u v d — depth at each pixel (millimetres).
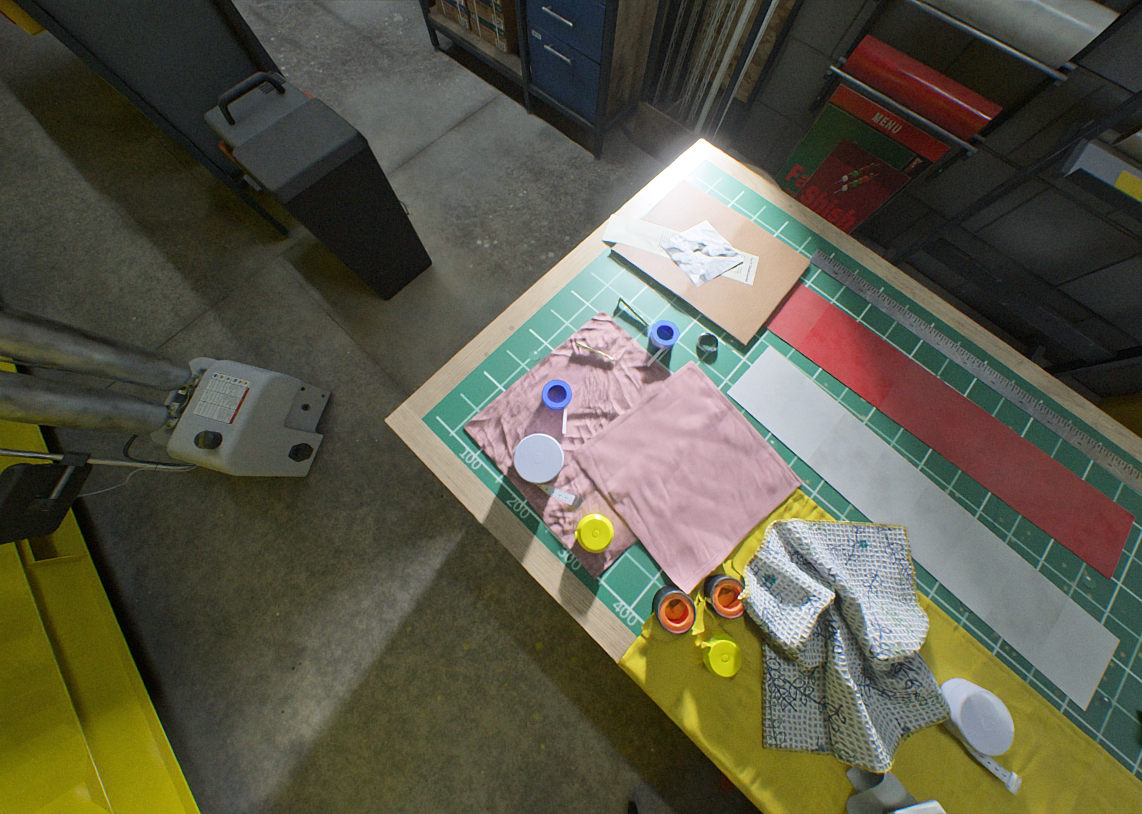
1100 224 1028
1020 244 1190
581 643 1121
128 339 1403
